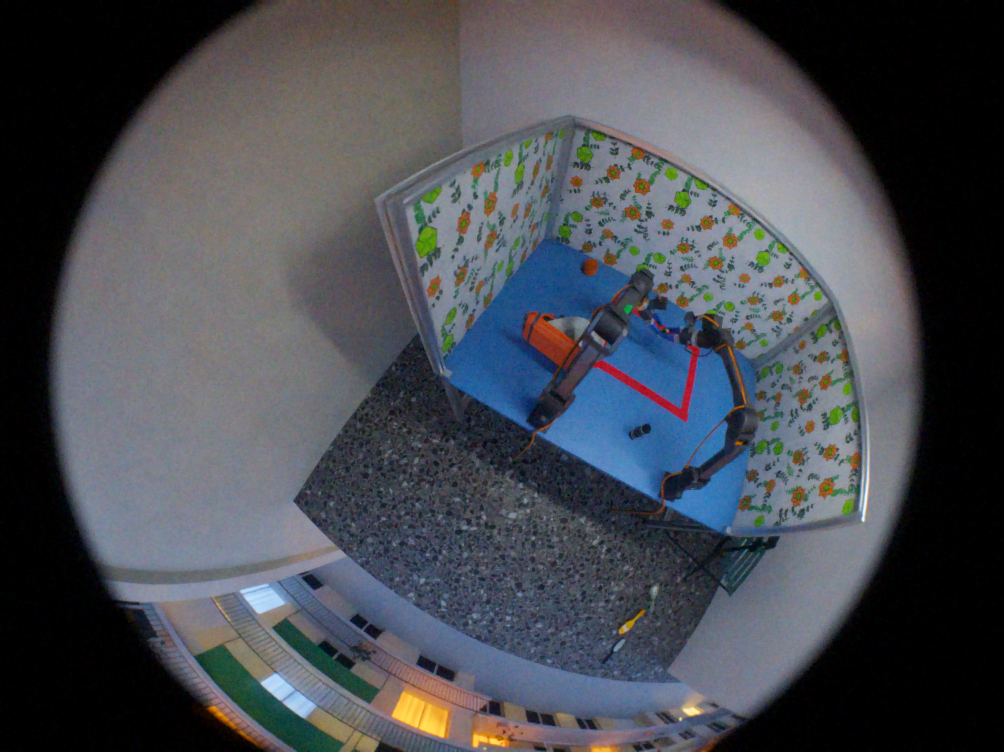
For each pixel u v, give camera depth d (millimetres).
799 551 533
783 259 550
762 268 659
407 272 488
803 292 546
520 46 510
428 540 1302
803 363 606
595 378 954
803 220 393
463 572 1227
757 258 650
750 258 677
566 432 870
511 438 1563
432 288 649
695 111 427
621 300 622
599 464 822
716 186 563
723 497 736
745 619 573
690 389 937
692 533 1255
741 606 693
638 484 788
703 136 492
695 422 876
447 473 1471
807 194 302
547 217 1145
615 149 720
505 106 820
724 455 530
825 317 478
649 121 583
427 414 1616
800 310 605
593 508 1381
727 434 523
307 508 1325
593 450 843
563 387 708
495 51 564
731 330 988
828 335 453
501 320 1052
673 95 426
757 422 465
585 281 1158
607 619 1057
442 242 575
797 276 534
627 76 460
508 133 500
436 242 555
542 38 443
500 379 948
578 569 1225
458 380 944
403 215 385
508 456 1518
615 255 1142
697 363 991
